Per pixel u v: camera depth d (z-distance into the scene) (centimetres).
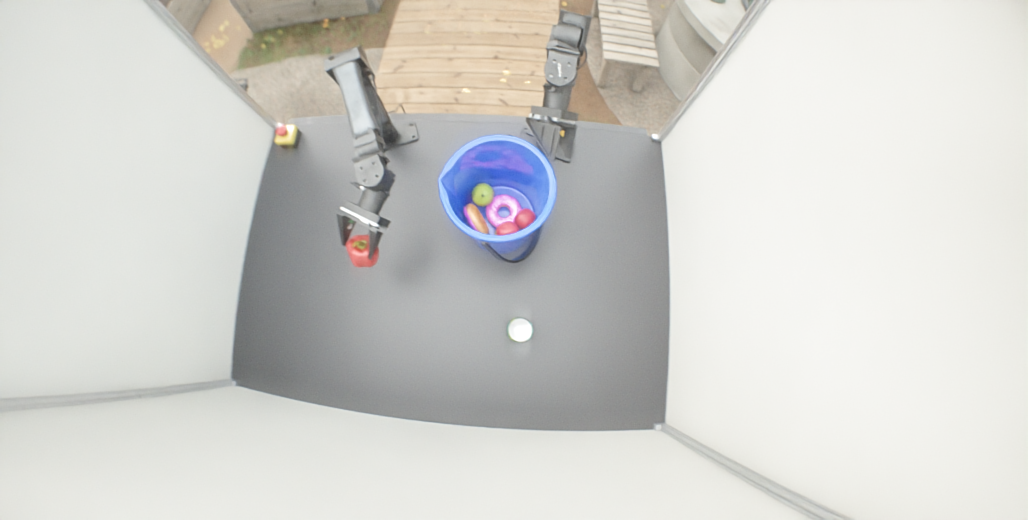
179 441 45.6
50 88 29.1
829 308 41.9
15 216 26.4
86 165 42.5
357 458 61.8
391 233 106.9
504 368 99.2
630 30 184.7
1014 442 9.7
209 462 42.8
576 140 113.4
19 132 24.7
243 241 104.6
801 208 49.5
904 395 25.3
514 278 104.3
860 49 31.5
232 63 217.2
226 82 83.9
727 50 67.5
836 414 36.6
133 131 54.5
